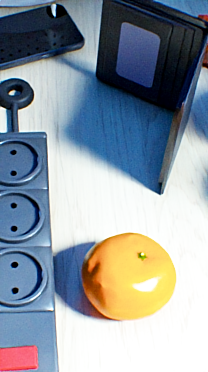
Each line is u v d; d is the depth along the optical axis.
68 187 0.577
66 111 0.629
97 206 0.567
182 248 0.549
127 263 0.479
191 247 0.551
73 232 0.550
